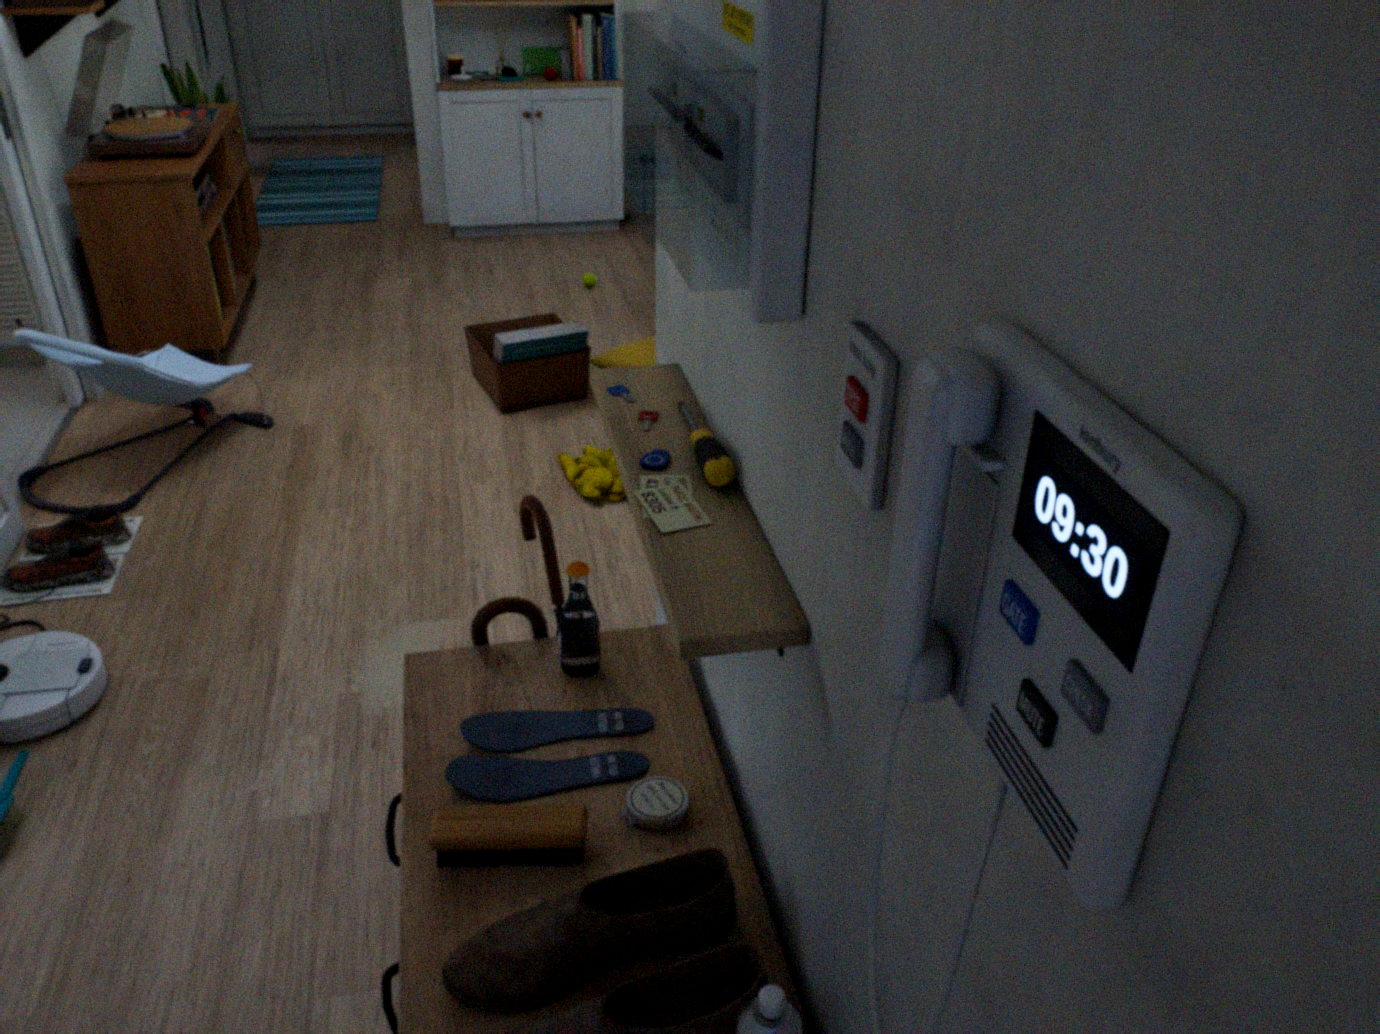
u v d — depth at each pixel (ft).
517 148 18.439
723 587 3.437
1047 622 1.729
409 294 16.657
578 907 3.583
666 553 3.598
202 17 23.574
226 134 15.041
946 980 2.232
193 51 20.494
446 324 15.639
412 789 4.348
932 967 2.565
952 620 2.064
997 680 1.919
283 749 8.276
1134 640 1.494
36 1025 6.326
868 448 2.553
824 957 3.466
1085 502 1.580
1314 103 1.209
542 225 19.294
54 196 12.626
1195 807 1.532
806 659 3.359
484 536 10.864
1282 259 1.277
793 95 2.759
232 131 15.488
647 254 18.459
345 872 7.297
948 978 2.225
